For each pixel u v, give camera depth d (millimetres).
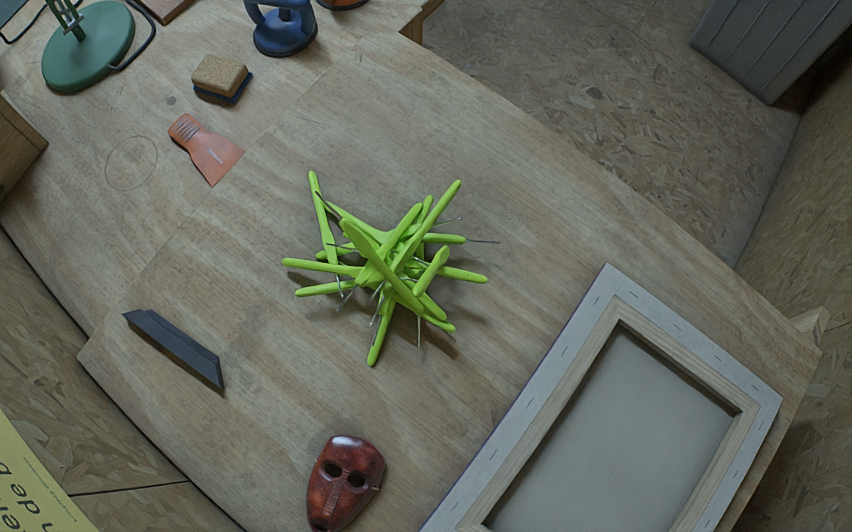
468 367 525
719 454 488
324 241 531
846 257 900
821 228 1098
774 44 1528
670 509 487
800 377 523
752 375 505
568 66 1781
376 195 568
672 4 1887
